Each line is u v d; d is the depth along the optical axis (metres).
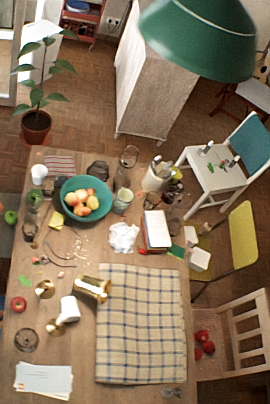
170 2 0.682
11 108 2.900
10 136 2.729
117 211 1.657
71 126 2.964
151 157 3.014
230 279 2.549
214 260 2.605
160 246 1.576
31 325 1.300
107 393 1.226
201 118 3.532
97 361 1.275
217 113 3.671
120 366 1.265
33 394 1.151
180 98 2.610
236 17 0.664
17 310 1.269
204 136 3.379
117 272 1.505
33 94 2.208
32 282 1.399
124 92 2.813
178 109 2.701
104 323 1.371
